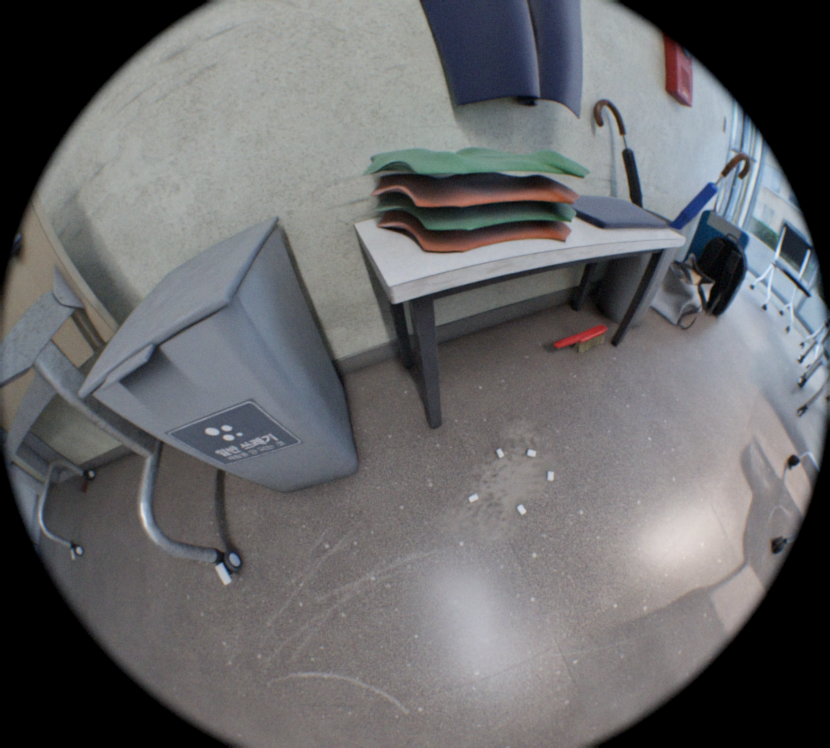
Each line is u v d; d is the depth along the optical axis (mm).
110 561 316
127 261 299
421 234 321
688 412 502
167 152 210
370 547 461
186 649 212
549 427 590
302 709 174
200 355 196
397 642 313
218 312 179
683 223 414
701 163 456
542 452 551
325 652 293
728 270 548
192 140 223
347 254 535
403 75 270
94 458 566
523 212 304
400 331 661
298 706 179
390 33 190
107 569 286
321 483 566
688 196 624
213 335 188
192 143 227
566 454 534
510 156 286
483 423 631
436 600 371
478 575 395
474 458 573
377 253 335
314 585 403
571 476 495
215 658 224
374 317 694
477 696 204
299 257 497
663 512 362
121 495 523
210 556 353
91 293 205
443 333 819
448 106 337
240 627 308
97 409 215
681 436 466
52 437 351
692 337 690
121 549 369
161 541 252
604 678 150
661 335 728
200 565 406
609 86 276
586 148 444
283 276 379
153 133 164
